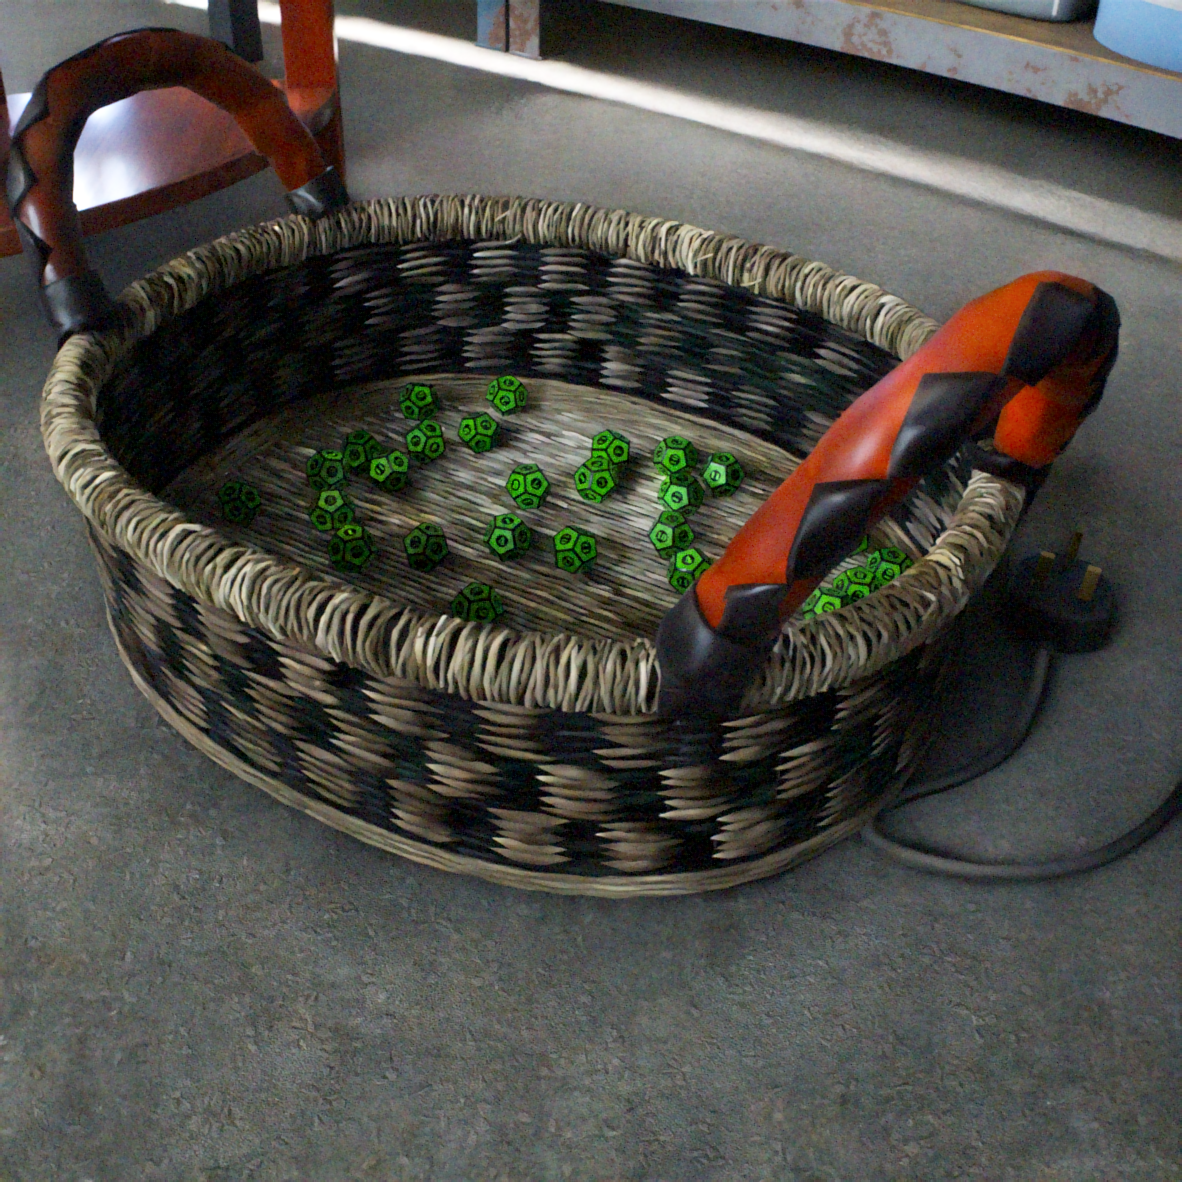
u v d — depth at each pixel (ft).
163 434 2.035
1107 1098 1.302
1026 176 3.505
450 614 1.879
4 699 1.752
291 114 2.037
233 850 1.555
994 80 3.352
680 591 1.894
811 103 3.951
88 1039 1.337
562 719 1.313
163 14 4.808
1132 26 3.156
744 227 3.116
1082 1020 1.381
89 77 1.757
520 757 1.353
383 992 1.402
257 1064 1.325
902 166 3.516
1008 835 1.598
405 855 1.527
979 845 1.585
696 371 2.224
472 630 1.272
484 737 1.345
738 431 2.244
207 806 1.610
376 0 4.943
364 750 1.434
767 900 1.515
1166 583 2.021
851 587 1.857
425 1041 1.355
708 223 3.130
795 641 1.275
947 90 4.145
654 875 1.474
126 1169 1.221
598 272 2.205
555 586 1.930
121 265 2.895
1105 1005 1.396
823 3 3.538
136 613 1.592
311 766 1.511
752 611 1.130
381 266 2.224
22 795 1.613
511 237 2.184
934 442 1.039
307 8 2.866
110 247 2.978
